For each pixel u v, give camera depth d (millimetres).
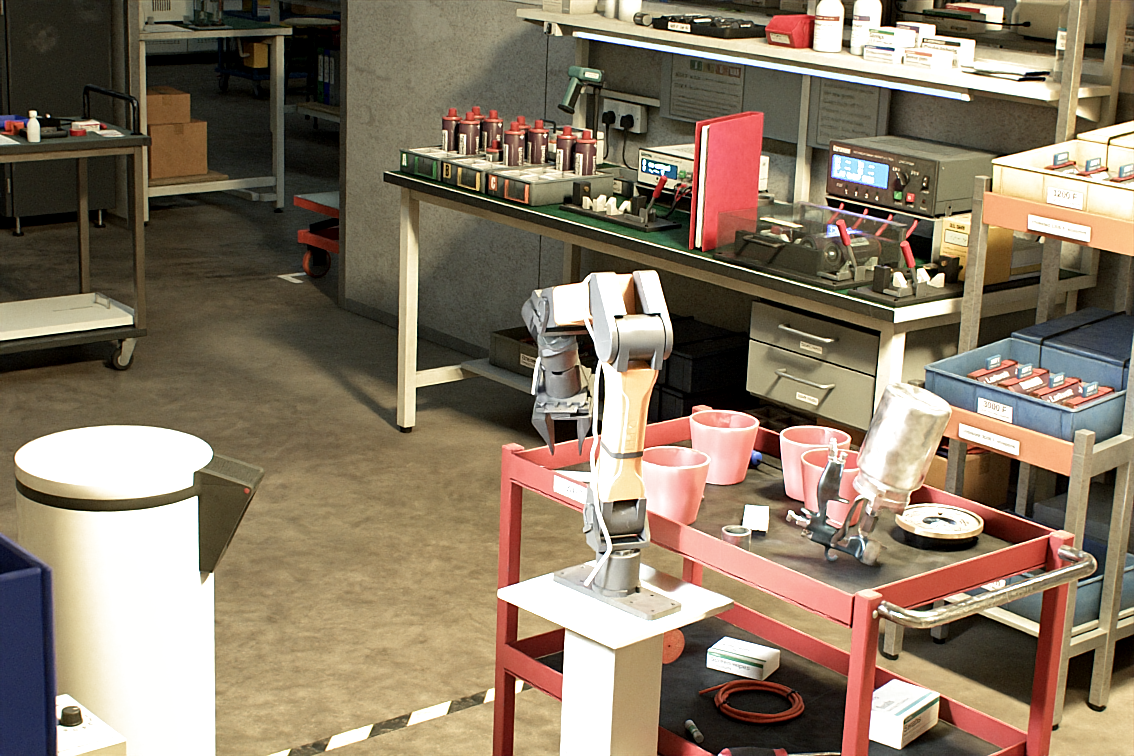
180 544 3504
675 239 5088
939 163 4790
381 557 5060
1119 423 4184
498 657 3212
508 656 3185
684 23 5540
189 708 3605
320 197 7953
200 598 3581
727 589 4948
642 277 2695
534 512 5441
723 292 5974
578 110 6282
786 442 3038
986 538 2932
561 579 2826
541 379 3029
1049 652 2863
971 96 4820
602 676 2774
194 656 3591
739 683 3148
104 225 8873
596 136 5912
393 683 4325
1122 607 4363
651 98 6041
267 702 4205
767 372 4847
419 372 6094
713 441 3089
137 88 8683
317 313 7515
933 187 4804
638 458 2732
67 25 8506
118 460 3494
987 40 5219
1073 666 4573
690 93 5882
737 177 5031
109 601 3463
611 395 2703
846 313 4608
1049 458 4128
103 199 8809
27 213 8592
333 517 5334
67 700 3121
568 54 6364
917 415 2678
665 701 3100
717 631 3381
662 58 5955
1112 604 4261
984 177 4367
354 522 5303
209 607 3627
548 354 2927
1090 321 4591
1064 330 4509
